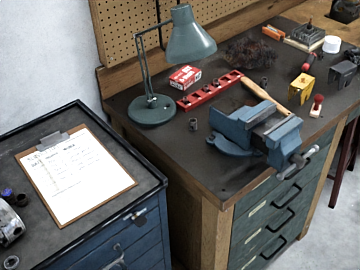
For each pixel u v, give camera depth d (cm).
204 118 130.5
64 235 91.2
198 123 128.7
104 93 138.2
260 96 133.5
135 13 126.7
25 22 109.6
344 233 198.3
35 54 116.5
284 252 191.4
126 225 100.9
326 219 204.9
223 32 165.1
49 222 94.1
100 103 143.6
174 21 93.4
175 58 93.5
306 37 160.1
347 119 147.4
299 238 194.0
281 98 137.3
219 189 107.6
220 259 132.6
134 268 115.2
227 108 116.5
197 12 145.5
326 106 133.1
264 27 171.0
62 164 107.6
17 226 86.2
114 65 134.7
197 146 120.6
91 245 95.1
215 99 138.1
